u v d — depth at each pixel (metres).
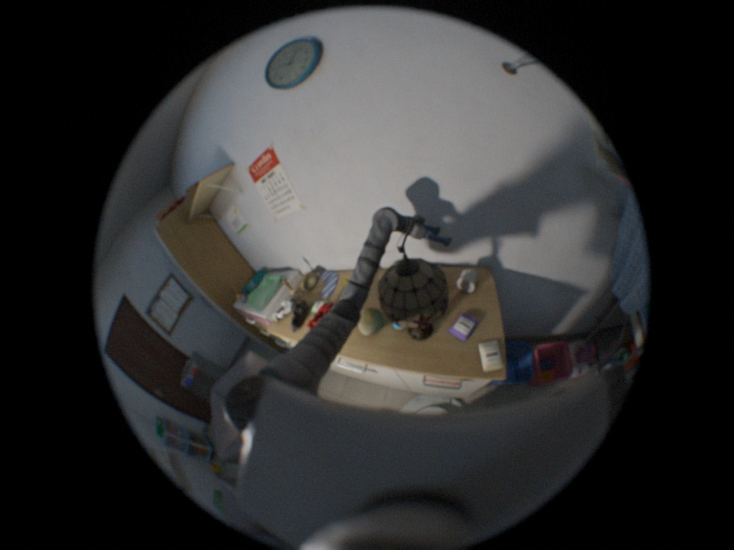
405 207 0.615
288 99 0.323
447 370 0.444
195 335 1.370
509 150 0.296
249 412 0.127
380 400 1.139
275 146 0.507
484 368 0.393
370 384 1.264
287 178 0.635
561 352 0.708
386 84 0.263
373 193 0.608
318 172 0.588
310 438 0.078
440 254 0.728
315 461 0.065
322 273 1.077
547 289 0.592
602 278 0.302
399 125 0.377
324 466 0.062
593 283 0.369
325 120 0.403
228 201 0.840
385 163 0.500
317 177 0.608
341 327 0.400
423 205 0.583
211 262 1.054
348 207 0.691
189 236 0.819
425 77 0.210
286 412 0.096
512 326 0.916
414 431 0.069
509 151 0.299
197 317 1.434
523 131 0.216
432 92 0.250
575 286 0.469
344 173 0.570
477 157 0.371
